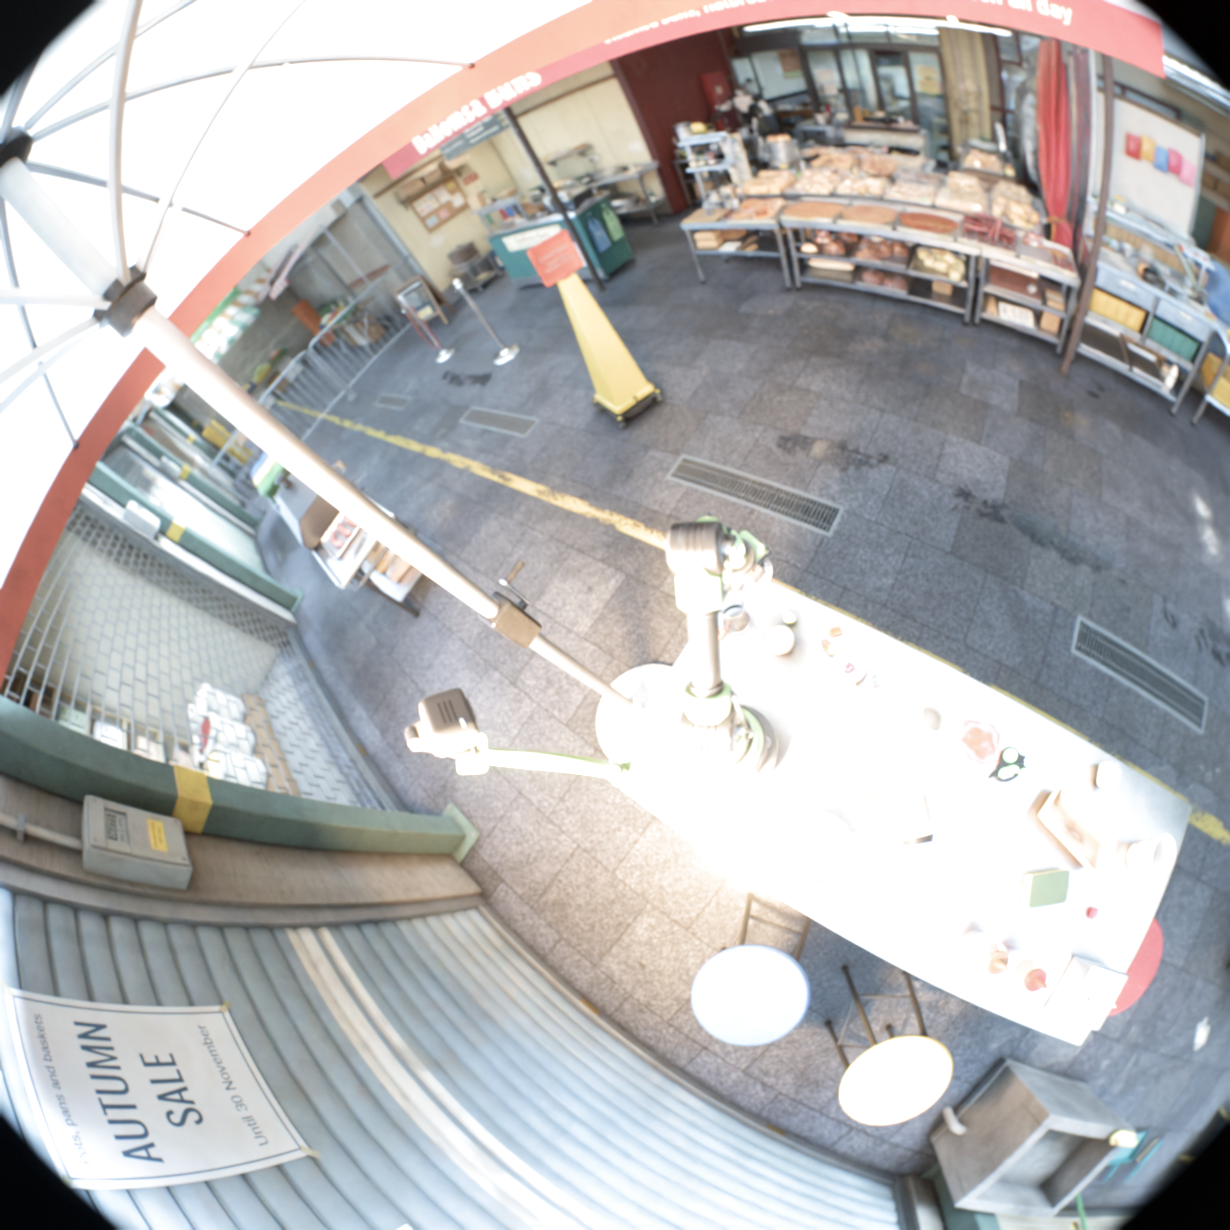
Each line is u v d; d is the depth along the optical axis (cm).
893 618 173.4
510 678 232.3
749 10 52.0
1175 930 51.1
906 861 63.5
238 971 64.1
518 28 39.8
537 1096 82.6
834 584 190.3
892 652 81.2
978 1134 44.4
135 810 65.7
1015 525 163.7
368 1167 33.1
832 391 237.3
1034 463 169.3
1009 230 155.6
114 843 51.8
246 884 89.5
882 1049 62.3
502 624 95.2
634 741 93.8
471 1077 79.2
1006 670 143.6
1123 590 126.2
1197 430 115.0
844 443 219.1
